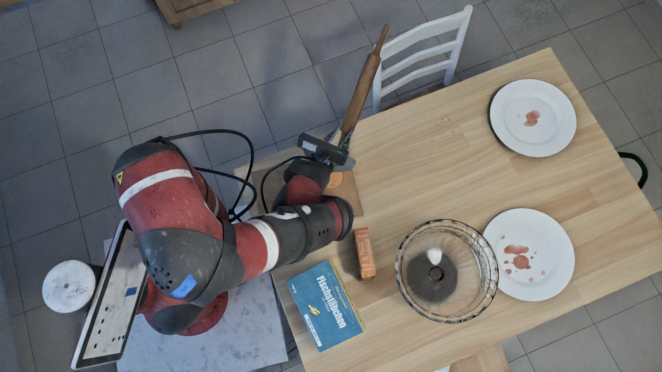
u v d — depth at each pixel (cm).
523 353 188.1
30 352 192.7
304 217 76.3
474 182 132.0
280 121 220.7
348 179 132.7
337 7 238.7
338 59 229.8
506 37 231.2
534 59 143.0
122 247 79.1
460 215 129.3
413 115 138.5
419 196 131.2
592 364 186.3
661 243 125.7
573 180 131.5
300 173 103.9
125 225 78.7
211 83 227.5
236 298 128.1
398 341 120.0
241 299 128.0
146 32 237.0
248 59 231.0
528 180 131.8
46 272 202.3
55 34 237.9
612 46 228.3
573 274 123.9
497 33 232.0
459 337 119.9
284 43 233.2
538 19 233.8
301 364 188.9
